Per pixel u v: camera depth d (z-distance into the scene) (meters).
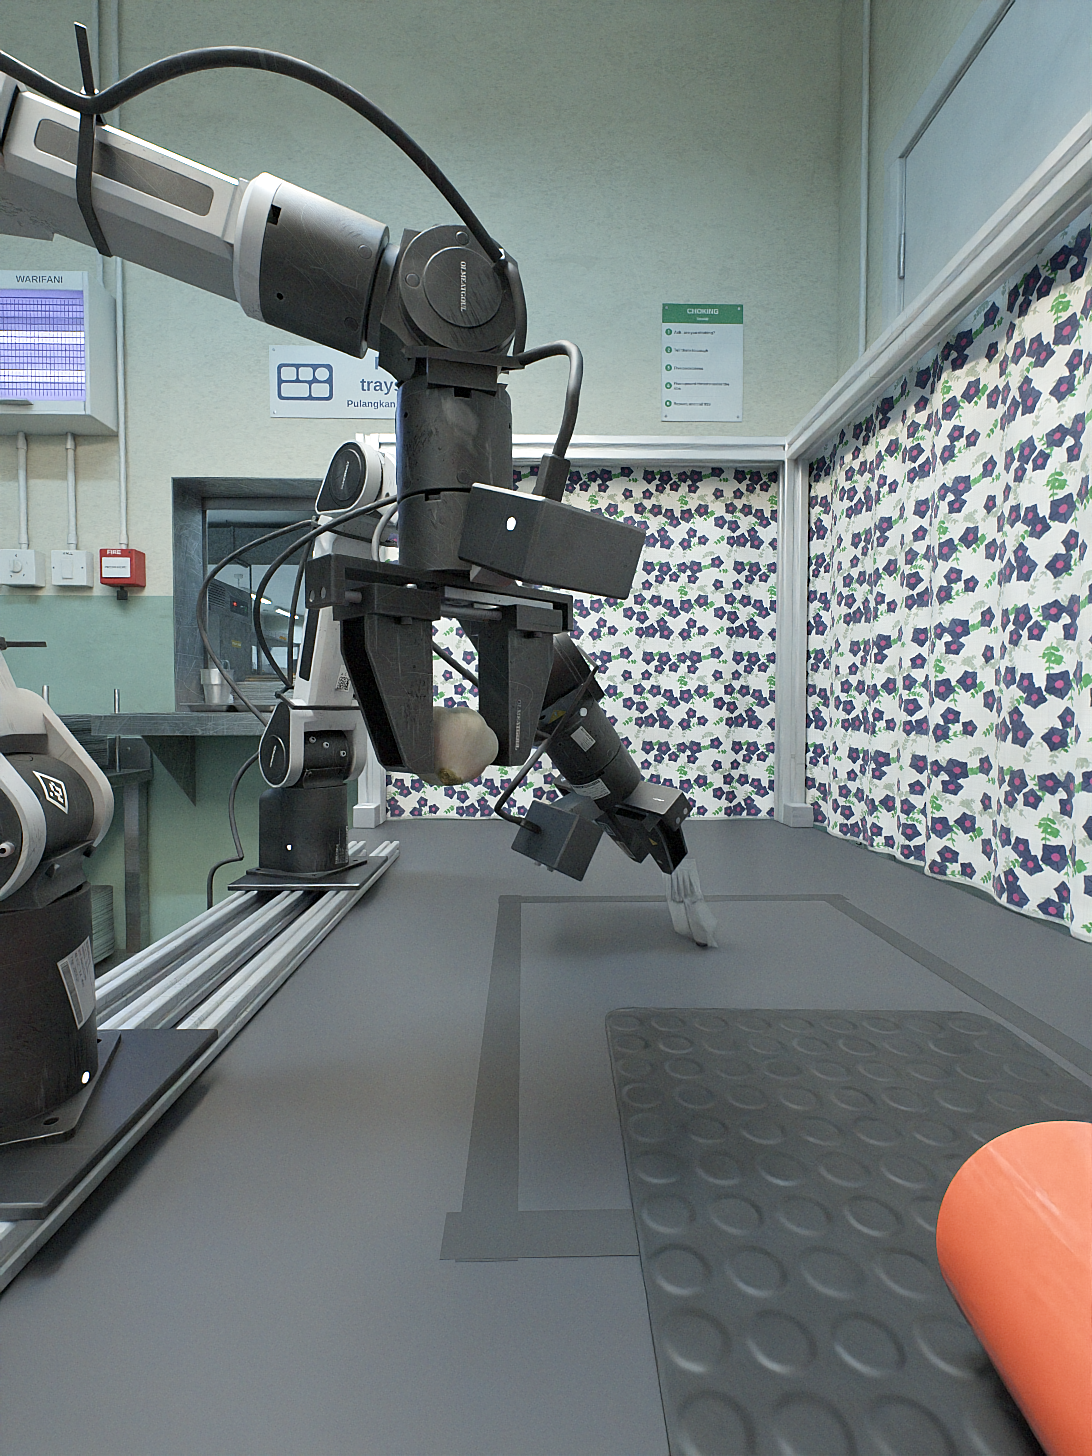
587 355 1.712
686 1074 0.359
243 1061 0.377
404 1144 0.305
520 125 1.691
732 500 1.189
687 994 0.466
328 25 1.673
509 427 0.332
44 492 1.690
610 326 1.711
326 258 0.294
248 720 1.451
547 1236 0.252
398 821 1.177
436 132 1.687
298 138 1.679
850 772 1.017
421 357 0.302
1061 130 1.005
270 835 0.701
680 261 1.710
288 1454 0.179
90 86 0.265
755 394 1.724
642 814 0.543
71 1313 0.220
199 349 1.689
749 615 1.201
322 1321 0.217
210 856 1.727
